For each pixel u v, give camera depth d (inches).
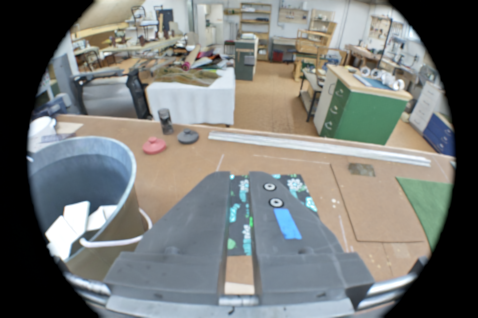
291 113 123.17
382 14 165.58
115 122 35.41
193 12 235.35
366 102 65.15
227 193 4.01
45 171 13.67
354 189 23.62
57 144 14.01
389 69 139.86
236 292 14.33
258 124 109.50
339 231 18.99
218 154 28.56
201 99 75.42
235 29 244.07
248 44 156.51
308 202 21.85
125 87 69.89
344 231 18.98
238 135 32.72
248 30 242.88
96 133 32.11
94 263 9.17
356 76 71.38
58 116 37.58
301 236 2.92
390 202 21.93
